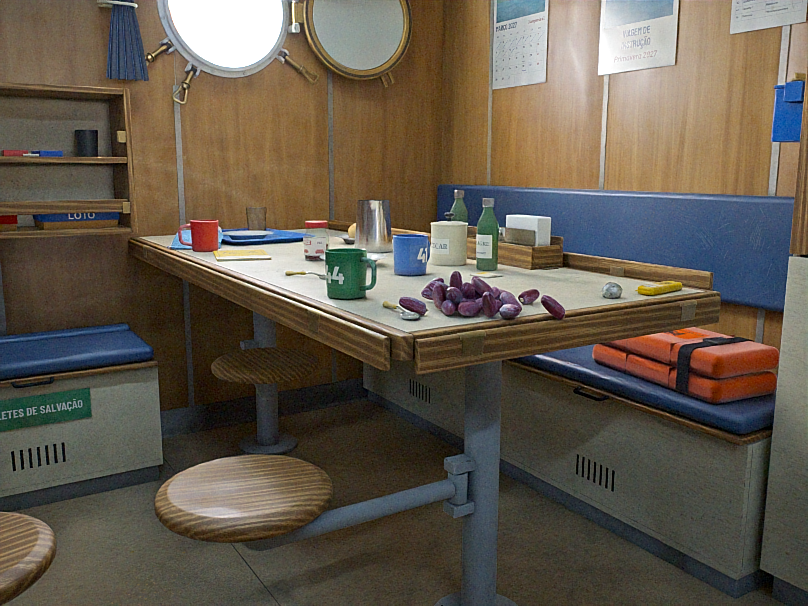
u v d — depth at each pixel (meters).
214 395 2.832
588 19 2.444
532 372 2.203
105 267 2.553
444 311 1.220
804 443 1.583
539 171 2.707
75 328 2.508
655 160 2.268
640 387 1.873
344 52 2.828
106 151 2.491
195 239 2.112
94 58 2.437
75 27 2.394
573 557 1.912
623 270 1.682
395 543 1.980
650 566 1.870
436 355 1.102
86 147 2.337
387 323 1.169
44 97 2.370
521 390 2.284
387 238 2.121
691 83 2.137
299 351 2.206
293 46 2.791
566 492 2.183
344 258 1.353
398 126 3.083
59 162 2.212
